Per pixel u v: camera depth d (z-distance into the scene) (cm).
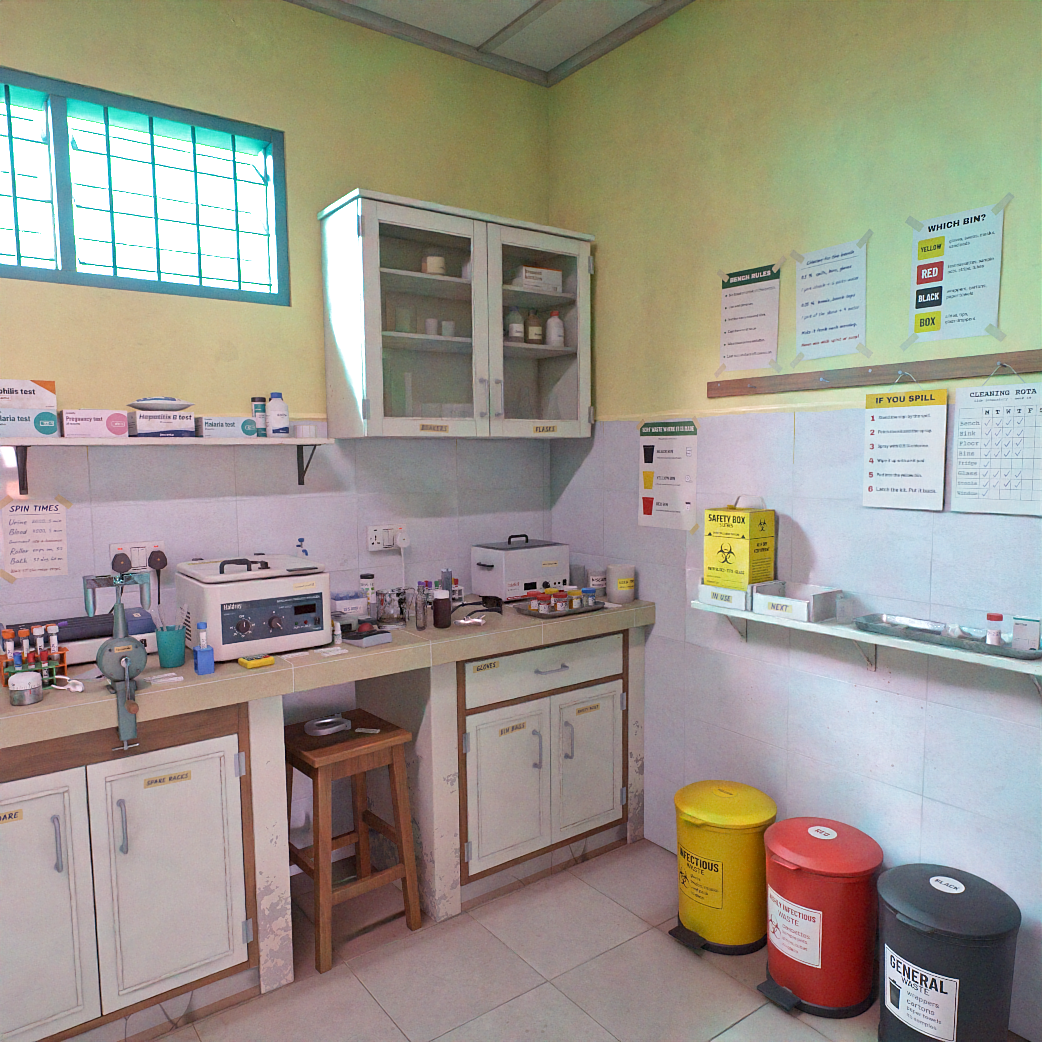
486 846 249.8
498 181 299.0
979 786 195.6
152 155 230.5
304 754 217.9
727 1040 191.7
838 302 217.8
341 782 277.1
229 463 247.0
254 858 205.8
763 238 236.1
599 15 265.7
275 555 240.8
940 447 196.5
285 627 211.4
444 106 283.2
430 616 260.2
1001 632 187.6
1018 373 183.0
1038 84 176.5
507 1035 194.1
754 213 238.0
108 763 183.7
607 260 289.6
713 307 252.7
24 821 174.5
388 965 221.2
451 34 276.7
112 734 183.8
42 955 178.5
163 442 218.7
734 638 253.1
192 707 189.1
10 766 172.3
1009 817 190.5
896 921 178.4
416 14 263.8
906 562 206.7
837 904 194.8
